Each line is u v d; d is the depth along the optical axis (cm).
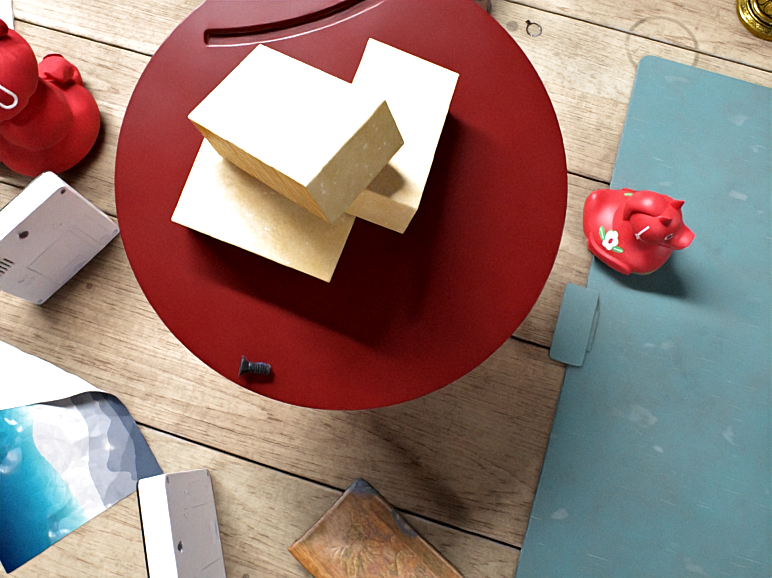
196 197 31.5
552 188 36.0
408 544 49.0
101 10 64.3
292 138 26.2
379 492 52.6
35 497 52.4
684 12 64.2
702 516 51.7
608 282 56.7
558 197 36.0
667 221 48.5
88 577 50.9
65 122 54.3
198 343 34.6
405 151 30.3
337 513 49.6
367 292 35.3
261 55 29.6
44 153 55.2
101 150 60.4
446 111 31.7
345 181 26.2
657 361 54.9
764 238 57.7
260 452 53.4
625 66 62.6
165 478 42.6
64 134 55.1
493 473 52.9
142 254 34.2
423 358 35.6
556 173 36.0
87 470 52.9
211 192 31.6
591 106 61.5
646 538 51.3
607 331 55.6
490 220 35.7
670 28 63.8
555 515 51.7
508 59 35.5
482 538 51.8
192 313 34.5
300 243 32.1
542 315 56.3
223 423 54.0
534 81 35.7
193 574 43.7
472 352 35.9
